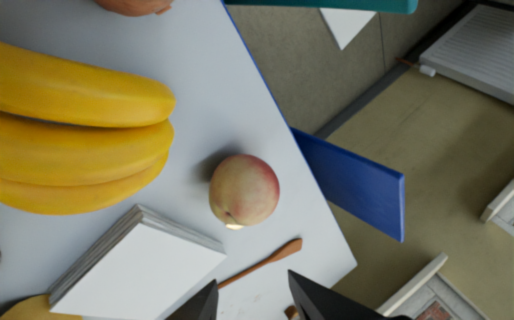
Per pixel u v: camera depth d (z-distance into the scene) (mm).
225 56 245
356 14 427
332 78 1397
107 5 137
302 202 463
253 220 274
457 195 1073
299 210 474
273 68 1183
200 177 314
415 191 1162
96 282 287
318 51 1250
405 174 1224
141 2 134
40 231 249
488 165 1076
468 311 886
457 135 1209
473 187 1059
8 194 149
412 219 1105
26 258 257
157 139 177
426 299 970
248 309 641
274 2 297
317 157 557
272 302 696
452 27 1449
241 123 299
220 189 270
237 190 264
